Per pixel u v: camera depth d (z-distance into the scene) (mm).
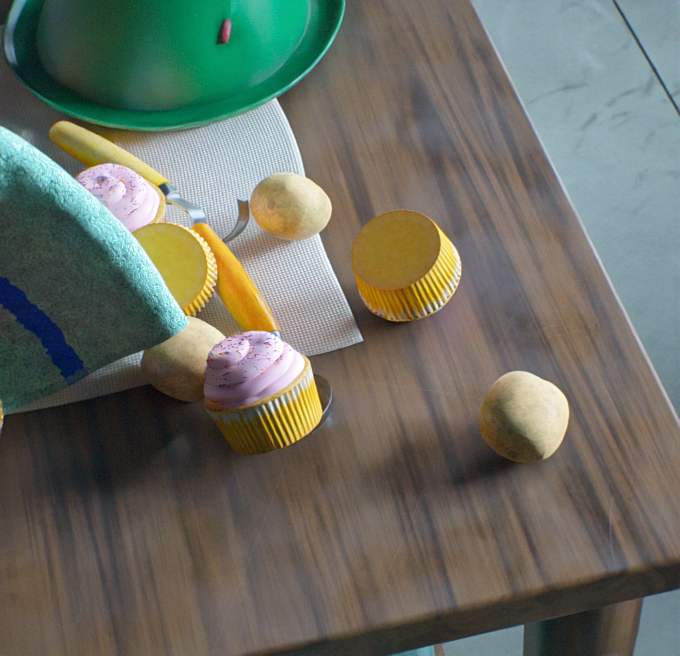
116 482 959
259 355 930
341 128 1145
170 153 1136
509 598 898
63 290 981
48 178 930
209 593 907
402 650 910
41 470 967
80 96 1165
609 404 978
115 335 984
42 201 936
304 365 944
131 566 921
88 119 1139
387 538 925
